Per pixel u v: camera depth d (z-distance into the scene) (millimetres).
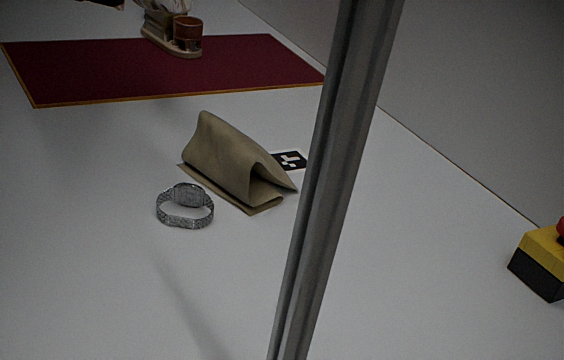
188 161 763
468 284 672
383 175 833
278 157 827
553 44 714
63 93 869
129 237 646
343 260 672
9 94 850
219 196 732
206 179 753
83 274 592
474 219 780
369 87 276
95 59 976
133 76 948
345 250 686
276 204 734
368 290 638
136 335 541
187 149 765
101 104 869
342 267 662
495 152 822
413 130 951
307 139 881
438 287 660
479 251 725
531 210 793
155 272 610
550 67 724
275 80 1020
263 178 737
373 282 650
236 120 894
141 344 534
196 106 909
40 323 535
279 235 690
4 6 1105
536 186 778
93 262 607
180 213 694
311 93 1011
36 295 560
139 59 1002
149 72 969
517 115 779
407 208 776
